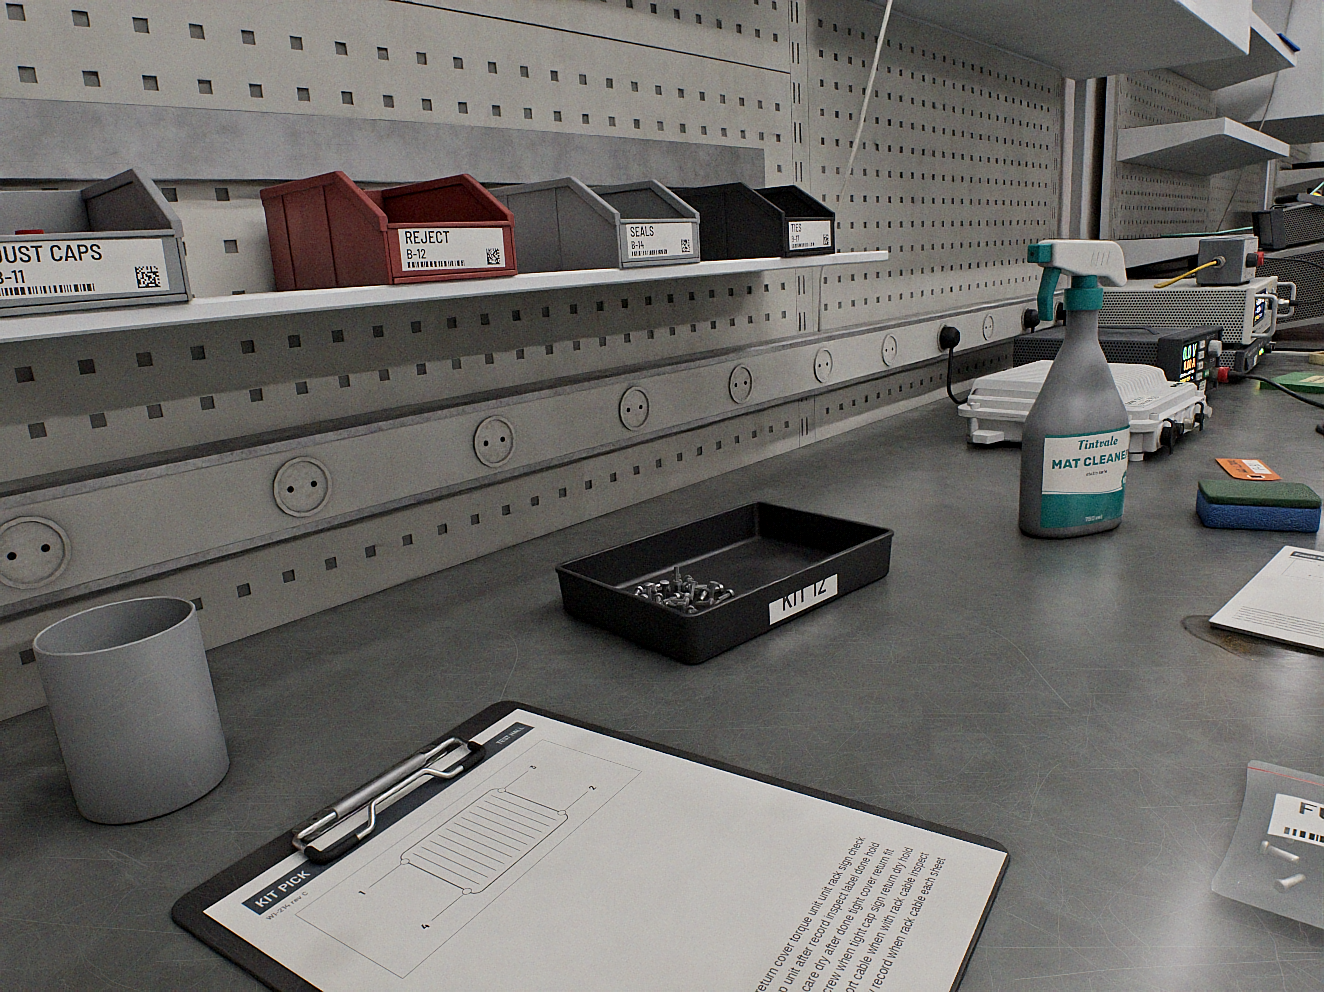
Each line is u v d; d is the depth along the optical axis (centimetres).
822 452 122.0
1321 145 465.3
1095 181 225.0
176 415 64.5
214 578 68.1
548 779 47.5
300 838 42.8
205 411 66.0
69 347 58.7
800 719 52.8
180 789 46.8
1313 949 33.0
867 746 49.5
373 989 33.9
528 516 91.1
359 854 42.1
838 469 112.1
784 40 112.1
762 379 110.0
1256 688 52.5
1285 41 246.0
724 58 104.1
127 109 58.3
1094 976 32.7
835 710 53.6
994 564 76.0
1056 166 188.0
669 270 75.1
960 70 149.0
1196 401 116.6
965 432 129.2
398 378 77.9
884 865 39.2
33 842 44.7
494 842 42.5
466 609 73.3
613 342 96.8
